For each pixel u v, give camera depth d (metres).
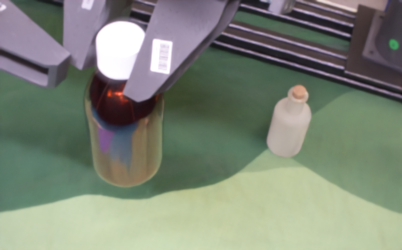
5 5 0.333
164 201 0.647
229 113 0.720
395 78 0.721
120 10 0.346
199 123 0.709
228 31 0.756
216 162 0.680
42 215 0.628
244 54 0.769
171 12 0.311
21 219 0.623
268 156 0.689
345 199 0.662
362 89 0.749
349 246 0.628
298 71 0.762
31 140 0.681
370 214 0.652
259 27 0.764
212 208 0.646
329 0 1.676
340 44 0.799
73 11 0.333
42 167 0.662
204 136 0.699
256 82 0.751
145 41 0.320
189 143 0.692
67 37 0.338
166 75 0.321
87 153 0.676
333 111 0.732
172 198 0.650
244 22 0.810
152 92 0.326
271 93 0.742
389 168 0.689
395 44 0.706
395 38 0.701
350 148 0.702
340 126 0.719
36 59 0.323
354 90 0.754
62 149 0.677
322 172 0.680
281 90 0.746
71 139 0.686
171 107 0.720
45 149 0.676
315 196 0.662
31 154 0.671
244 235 0.630
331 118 0.726
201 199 0.652
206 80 0.748
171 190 0.656
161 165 0.673
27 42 0.326
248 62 0.769
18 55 0.324
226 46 0.768
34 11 0.801
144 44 0.321
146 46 0.321
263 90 0.744
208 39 0.331
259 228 0.635
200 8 0.305
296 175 0.676
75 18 0.333
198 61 0.765
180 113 0.716
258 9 0.810
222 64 0.764
